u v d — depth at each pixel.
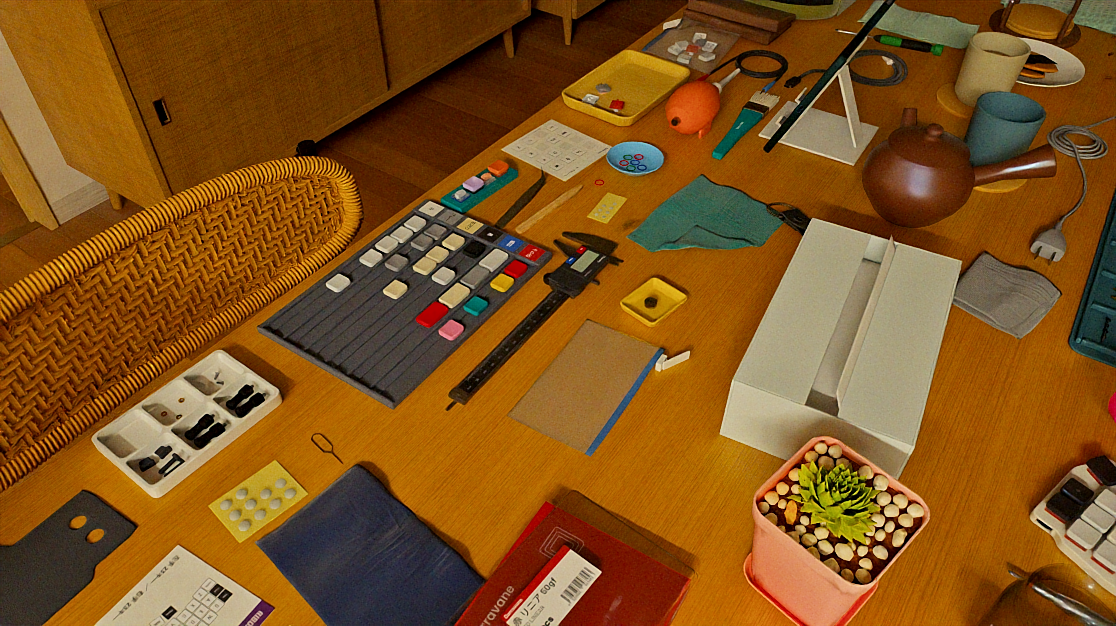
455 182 0.842
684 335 0.685
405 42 2.127
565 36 2.629
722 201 0.814
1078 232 0.790
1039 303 0.707
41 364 0.660
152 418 0.601
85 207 1.983
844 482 0.463
